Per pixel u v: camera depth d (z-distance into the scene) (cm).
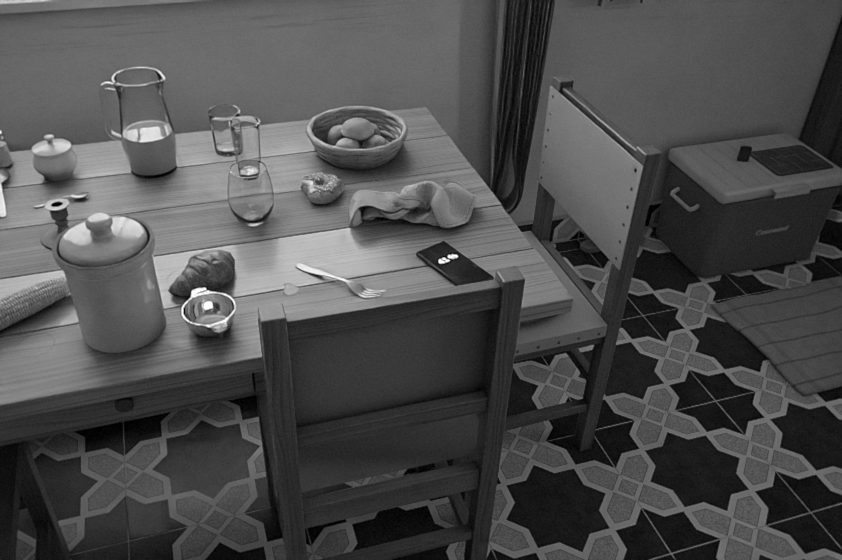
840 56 288.3
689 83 275.4
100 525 192.9
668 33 260.8
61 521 193.4
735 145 287.8
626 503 203.6
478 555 170.9
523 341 183.9
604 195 180.5
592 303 197.2
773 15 269.9
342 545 190.8
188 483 203.7
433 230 163.2
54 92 210.7
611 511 201.4
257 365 132.0
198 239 157.6
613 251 181.0
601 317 192.2
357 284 146.5
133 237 124.6
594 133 179.9
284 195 172.1
